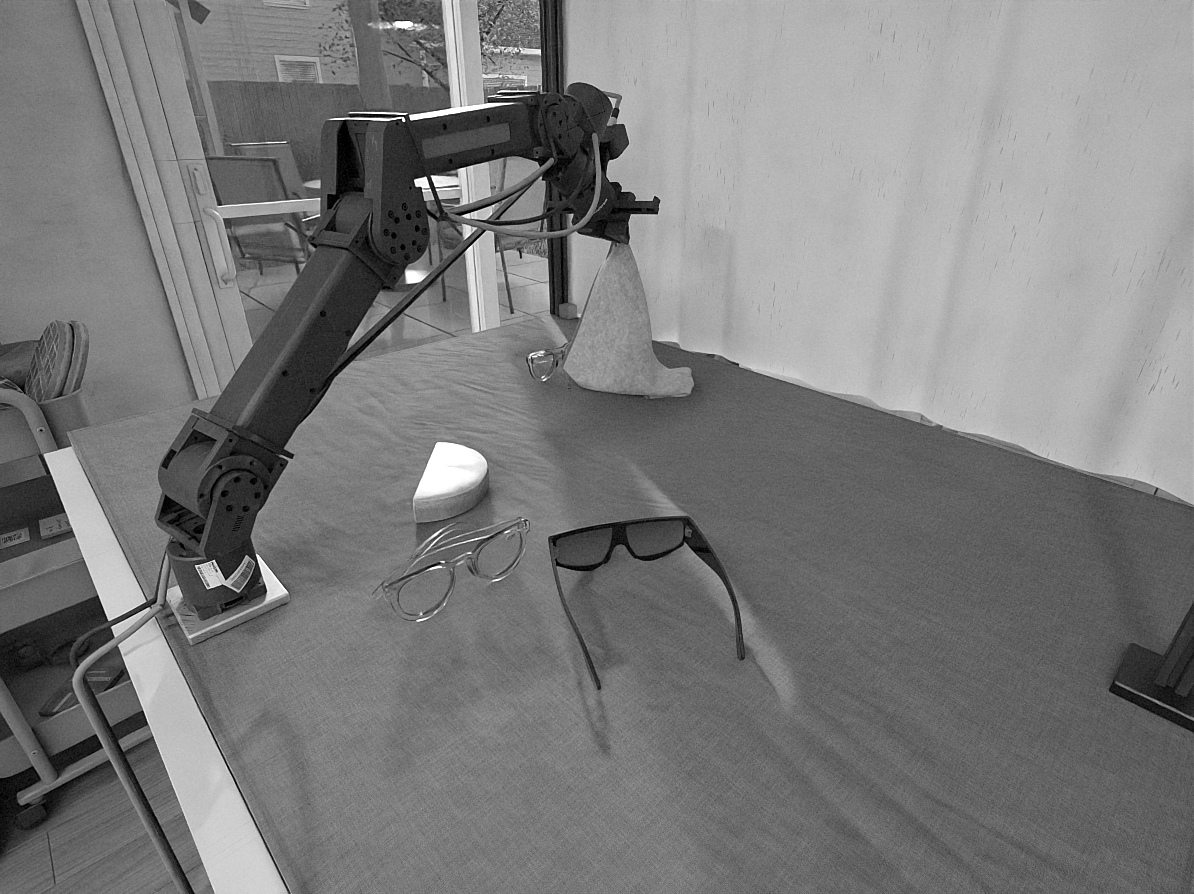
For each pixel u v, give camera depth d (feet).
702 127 3.356
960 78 2.487
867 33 2.677
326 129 1.878
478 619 1.817
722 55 3.187
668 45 3.356
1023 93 2.357
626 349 3.175
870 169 2.844
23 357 3.896
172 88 4.908
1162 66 2.080
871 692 1.593
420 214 1.923
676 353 3.835
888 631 1.780
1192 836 1.277
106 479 2.501
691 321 3.802
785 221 3.224
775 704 1.559
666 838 1.270
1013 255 2.549
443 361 3.699
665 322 3.990
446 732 1.486
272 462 1.803
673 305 3.933
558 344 3.977
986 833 1.281
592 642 1.740
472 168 6.780
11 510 4.427
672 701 1.566
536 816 1.309
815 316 3.267
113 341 5.139
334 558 2.063
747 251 3.418
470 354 3.807
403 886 1.190
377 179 1.795
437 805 1.329
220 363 5.753
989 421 2.843
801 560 2.062
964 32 2.426
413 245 1.946
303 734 1.480
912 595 1.914
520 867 1.221
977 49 2.435
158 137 4.926
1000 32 2.388
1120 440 2.495
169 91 4.902
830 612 1.848
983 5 2.375
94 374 5.129
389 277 1.952
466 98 6.485
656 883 1.196
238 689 1.594
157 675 1.646
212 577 1.730
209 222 5.346
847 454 2.705
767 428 2.926
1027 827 1.292
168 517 1.779
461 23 6.190
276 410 1.763
